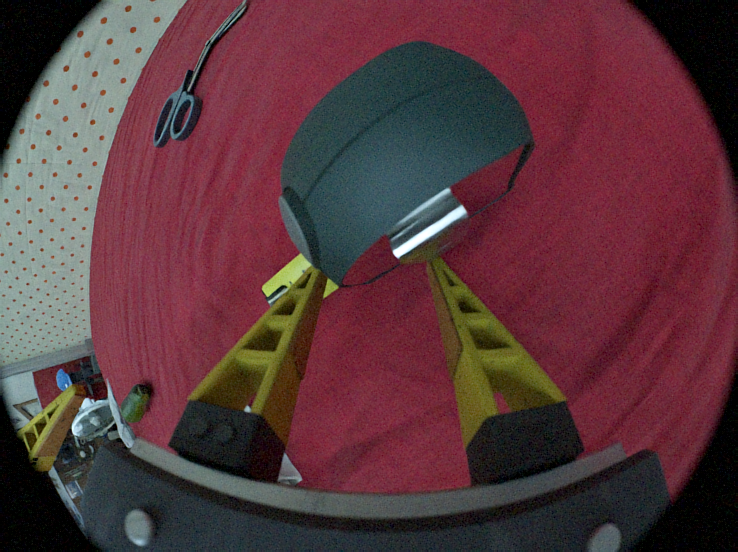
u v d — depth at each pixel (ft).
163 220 0.683
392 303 0.400
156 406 1.003
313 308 0.273
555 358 0.306
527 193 0.302
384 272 0.350
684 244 0.191
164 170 0.667
